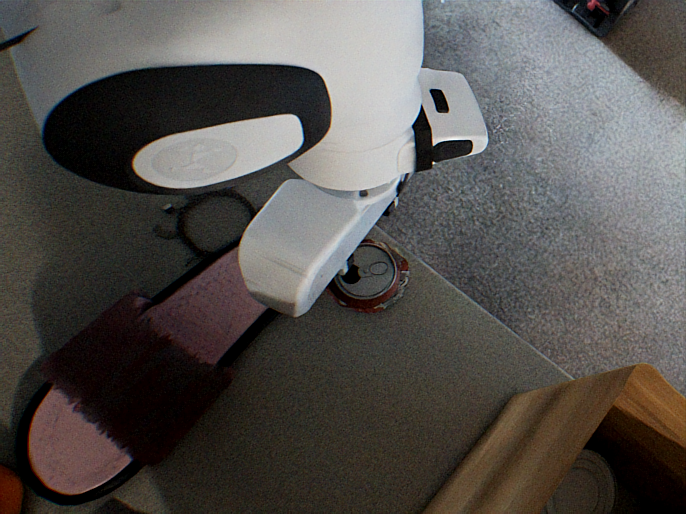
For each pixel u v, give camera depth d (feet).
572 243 5.674
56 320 1.700
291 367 1.895
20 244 1.722
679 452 1.541
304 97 1.003
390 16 1.027
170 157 0.933
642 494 2.132
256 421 1.813
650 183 6.262
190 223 1.910
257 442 1.797
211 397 1.686
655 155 6.406
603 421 1.749
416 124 1.317
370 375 1.978
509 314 5.209
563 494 1.775
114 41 0.857
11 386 1.618
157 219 1.878
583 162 6.013
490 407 2.098
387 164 1.331
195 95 0.895
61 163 0.904
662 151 6.462
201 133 0.923
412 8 1.073
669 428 1.453
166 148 0.915
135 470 1.621
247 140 0.986
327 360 1.942
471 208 5.381
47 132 0.858
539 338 5.248
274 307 1.441
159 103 0.871
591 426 1.190
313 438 1.858
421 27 1.145
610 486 1.838
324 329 1.967
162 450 1.633
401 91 1.184
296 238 1.347
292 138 1.046
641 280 5.846
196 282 1.791
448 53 5.794
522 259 5.420
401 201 5.147
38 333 1.676
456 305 2.164
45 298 1.706
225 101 0.920
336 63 1.031
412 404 2.001
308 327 1.950
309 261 1.336
